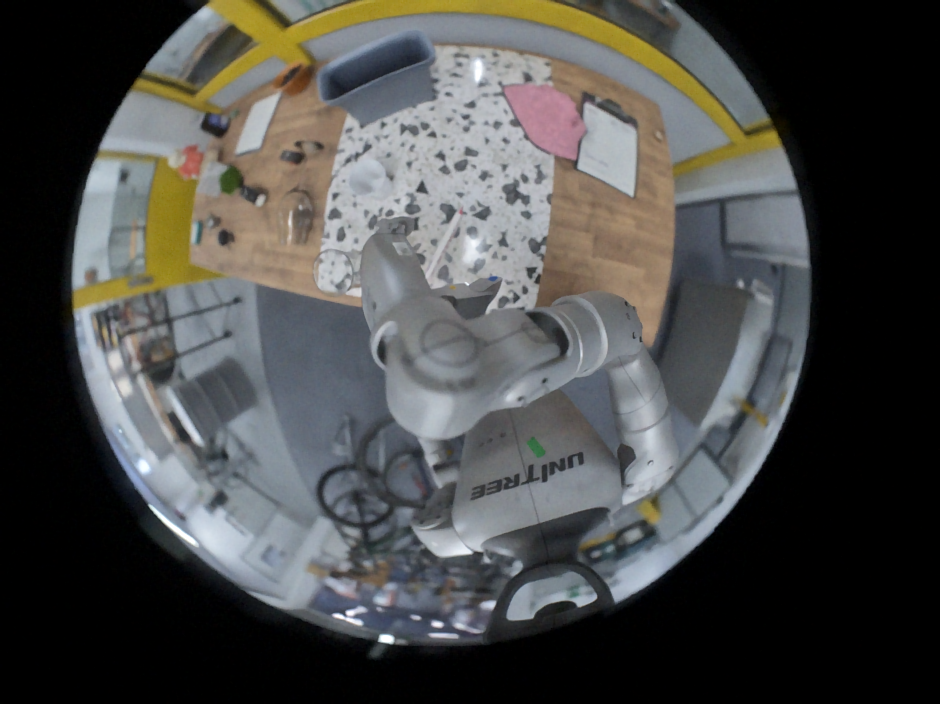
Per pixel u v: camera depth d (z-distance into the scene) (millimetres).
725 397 399
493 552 122
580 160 352
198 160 360
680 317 876
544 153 362
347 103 292
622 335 140
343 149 405
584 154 348
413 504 741
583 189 364
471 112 366
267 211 449
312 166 419
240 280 1432
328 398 1464
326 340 1382
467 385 86
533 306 407
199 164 371
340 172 413
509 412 303
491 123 365
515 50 321
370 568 926
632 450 139
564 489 140
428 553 477
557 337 137
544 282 400
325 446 1583
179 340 1867
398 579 3387
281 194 438
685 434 1149
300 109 401
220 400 1187
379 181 405
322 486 1158
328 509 964
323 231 435
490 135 370
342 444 1541
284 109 405
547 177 370
